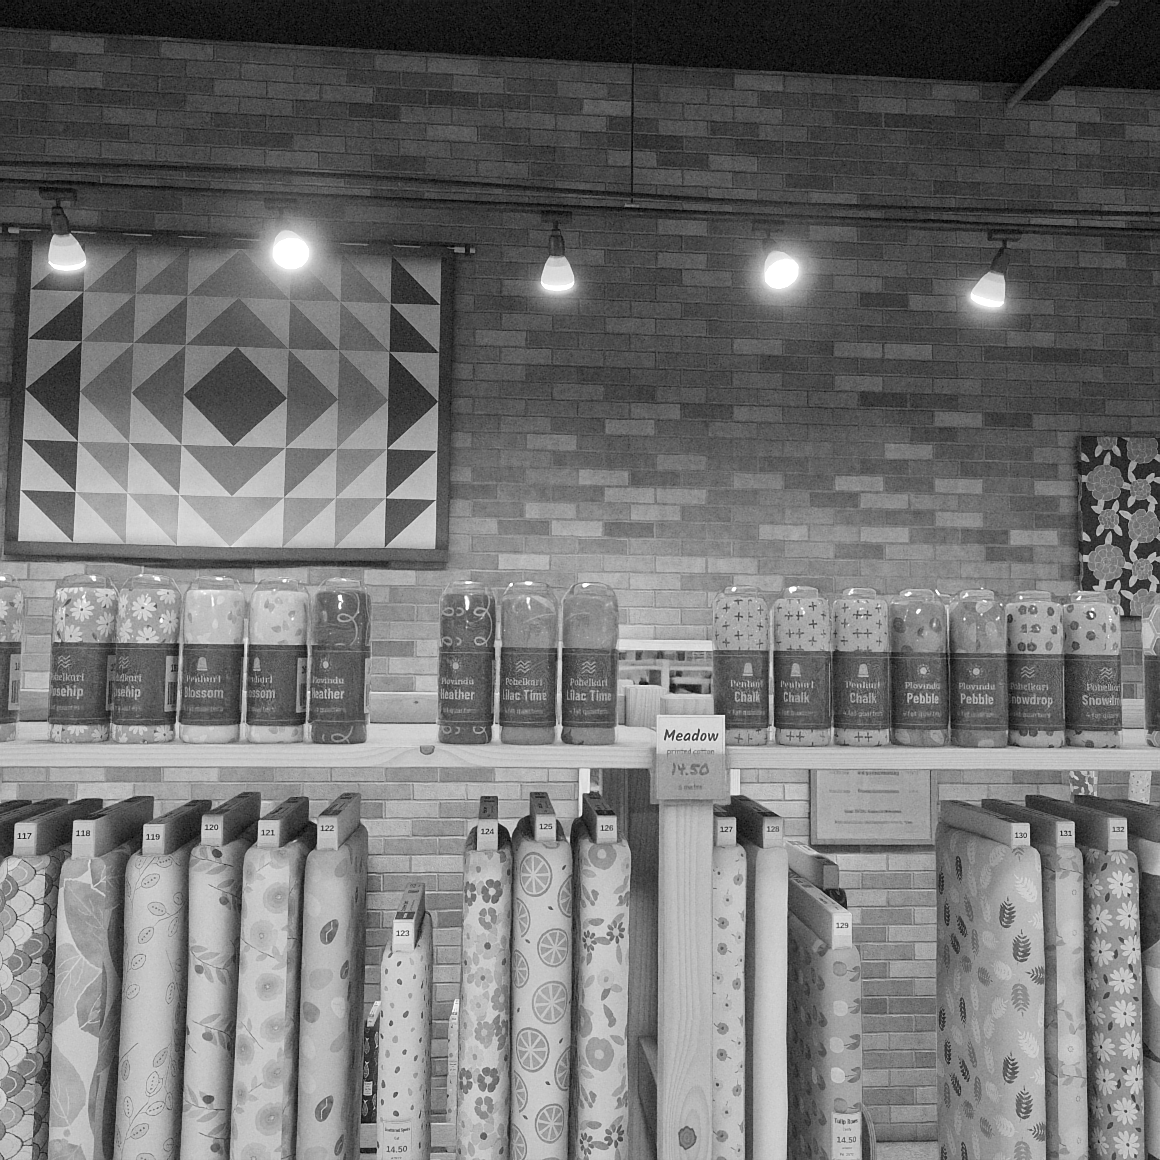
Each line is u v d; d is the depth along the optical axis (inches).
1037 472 171.00
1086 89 175.73
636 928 48.08
